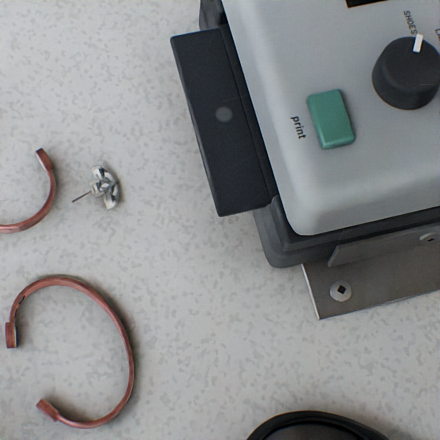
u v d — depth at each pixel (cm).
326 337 38.8
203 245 39.8
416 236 38.7
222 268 39.5
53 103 41.6
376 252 39.3
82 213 40.0
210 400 37.6
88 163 40.8
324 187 33.4
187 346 38.3
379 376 38.3
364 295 39.3
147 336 38.3
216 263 39.6
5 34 42.7
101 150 41.0
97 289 38.9
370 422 37.7
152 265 39.4
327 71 35.0
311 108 34.1
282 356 38.4
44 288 38.7
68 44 42.7
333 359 38.5
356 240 37.9
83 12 43.3
